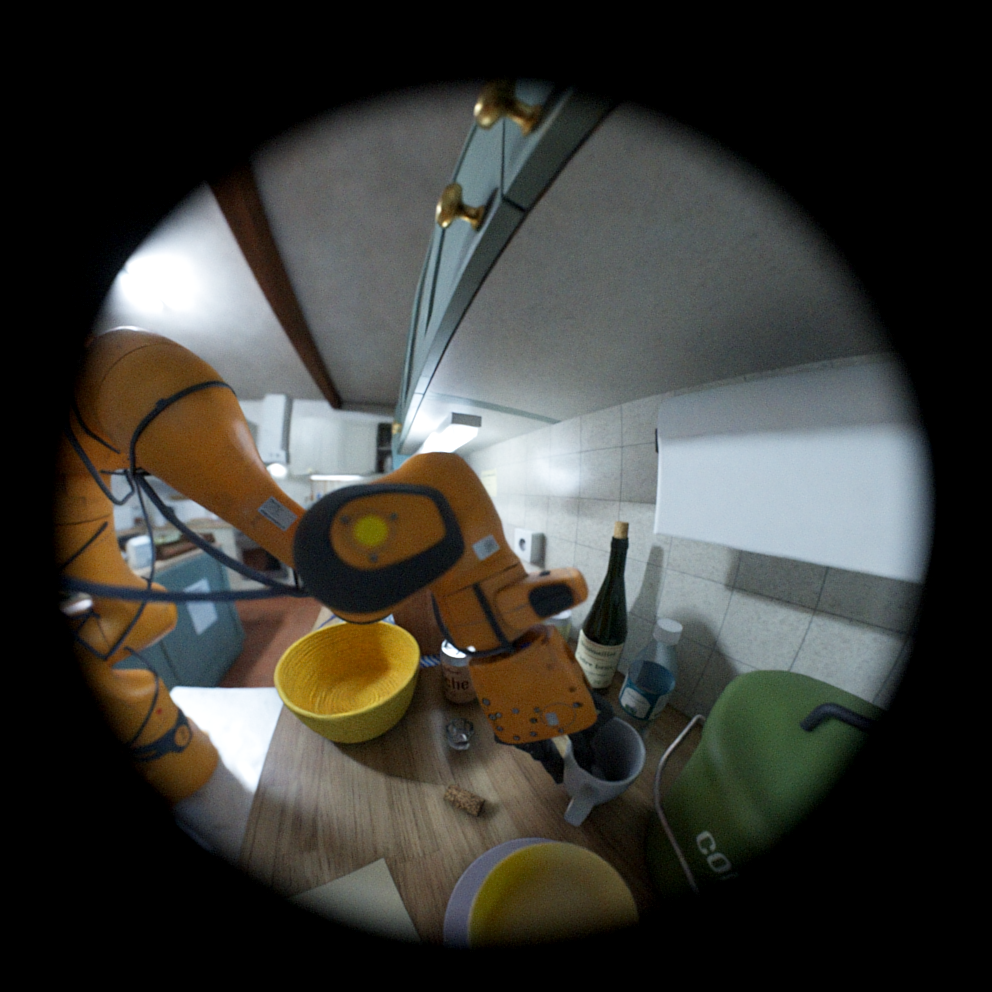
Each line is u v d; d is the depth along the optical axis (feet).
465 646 0.511
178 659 1.579
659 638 0.667
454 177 0.751
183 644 1.785
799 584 0.442
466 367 0.909
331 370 5.521
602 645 0.963
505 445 2.487
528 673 0.505
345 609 0.342
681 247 0.230
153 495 0.238
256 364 4.136
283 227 1.210
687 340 0.517
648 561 1.083
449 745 0.740
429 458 0.614
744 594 0.634
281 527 0.566
